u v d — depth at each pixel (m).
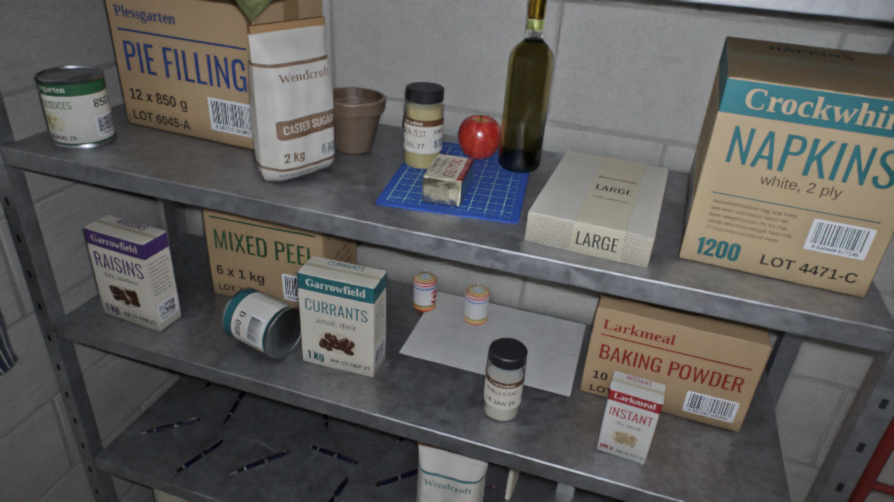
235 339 1.251
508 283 1.393
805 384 1.284
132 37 1.122
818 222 0.788
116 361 1.586
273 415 1.597
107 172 1.032
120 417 1.641
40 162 1.069
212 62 1.080
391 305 1.384
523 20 1.133
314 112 0.995
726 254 0.849
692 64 1.080
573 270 0.849
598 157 1.072
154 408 1.595
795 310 0.780
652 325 1.065
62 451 1.475
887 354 0.775
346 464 1.475
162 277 1.226
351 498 1.394
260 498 1.381
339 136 1.119
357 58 1.264
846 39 0.997
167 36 1.091
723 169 0.802
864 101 0.715
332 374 1.178
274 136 0.965
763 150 0.774
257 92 0.941
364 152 1.146
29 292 1.302
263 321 1.160
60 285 1.373
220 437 1.525
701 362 1.065
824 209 0.779
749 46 0.929
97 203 1.427
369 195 0.996
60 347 1.295
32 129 1.235
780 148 0.767
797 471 1.383
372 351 1.144
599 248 0.857
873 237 0.774
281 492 1.398
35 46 1.206
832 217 0.780
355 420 1.117
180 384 1.675
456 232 0.904
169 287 1.251
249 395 1.654
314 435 1.547
